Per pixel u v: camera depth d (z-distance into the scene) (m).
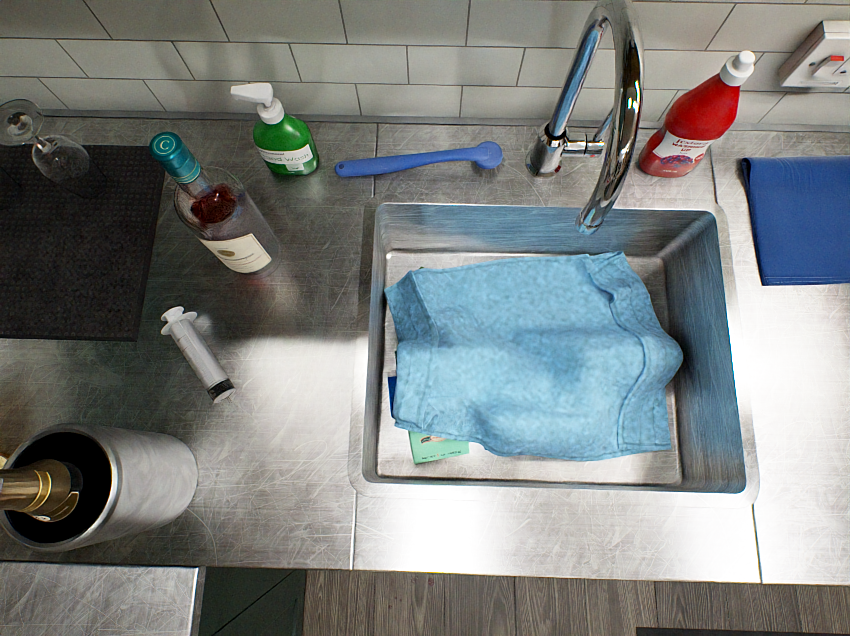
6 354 0.754
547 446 0.843
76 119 0.849
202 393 0.738
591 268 0.959
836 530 0.689
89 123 0.847
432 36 0.685
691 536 0.688
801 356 0.746
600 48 0.697
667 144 0.745
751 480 0.703
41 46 0.721
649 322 0.932
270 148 0.749
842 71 0.686
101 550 0.688
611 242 0.925
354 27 0.674
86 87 0.799
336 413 0.730
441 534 0.691
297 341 0.756
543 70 0.738
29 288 0.769
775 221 0.789
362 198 0.811
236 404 0.734
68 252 0.782
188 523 0.696
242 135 0.839
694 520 0.693
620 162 0.475
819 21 0.645
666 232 0.880
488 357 0.857
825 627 1.484
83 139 0.840
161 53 0.727
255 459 0.716
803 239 0.784
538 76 0.750
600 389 0.869
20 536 0.514
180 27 0.682
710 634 1.478
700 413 0.828
